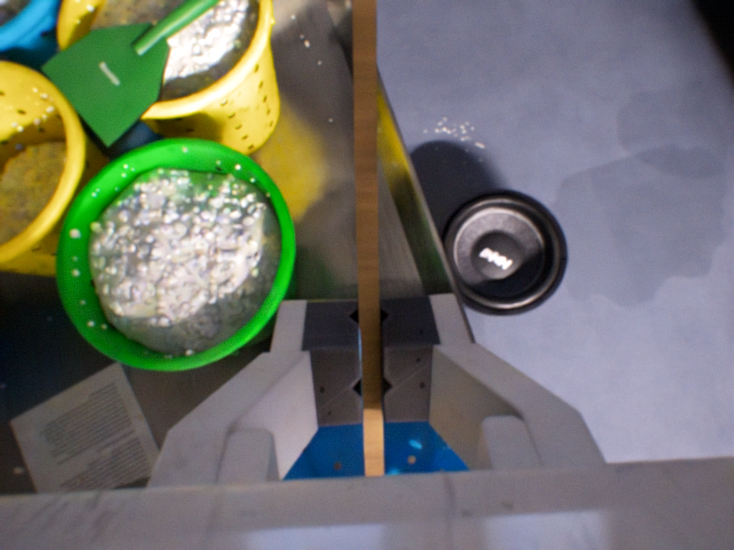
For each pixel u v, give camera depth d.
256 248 0.407
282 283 0.384
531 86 1.493
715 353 1.317
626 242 1.386
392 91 1.508
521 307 1.188
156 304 0.399
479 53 1.522
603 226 1.398
